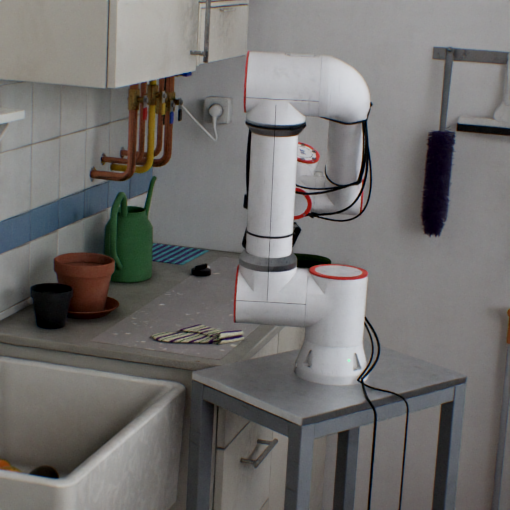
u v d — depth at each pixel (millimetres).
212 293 3360
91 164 3425
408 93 3599
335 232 3734
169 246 3845
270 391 2582
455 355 3704
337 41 3627
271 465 3257
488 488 3752
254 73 2505
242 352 2893
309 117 3691
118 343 2904
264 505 3236
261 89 2507
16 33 2781
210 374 2663
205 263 3555
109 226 3416
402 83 3599
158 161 3651
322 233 3745
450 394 2727
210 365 2803
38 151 3119
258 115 2531
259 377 2662
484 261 3629
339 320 2628
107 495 2418
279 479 3352
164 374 2850
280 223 2598
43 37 2766
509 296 3628
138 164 3673
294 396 2561
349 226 3719
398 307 3724
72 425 2868
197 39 3216
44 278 3231
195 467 2701
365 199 3691
